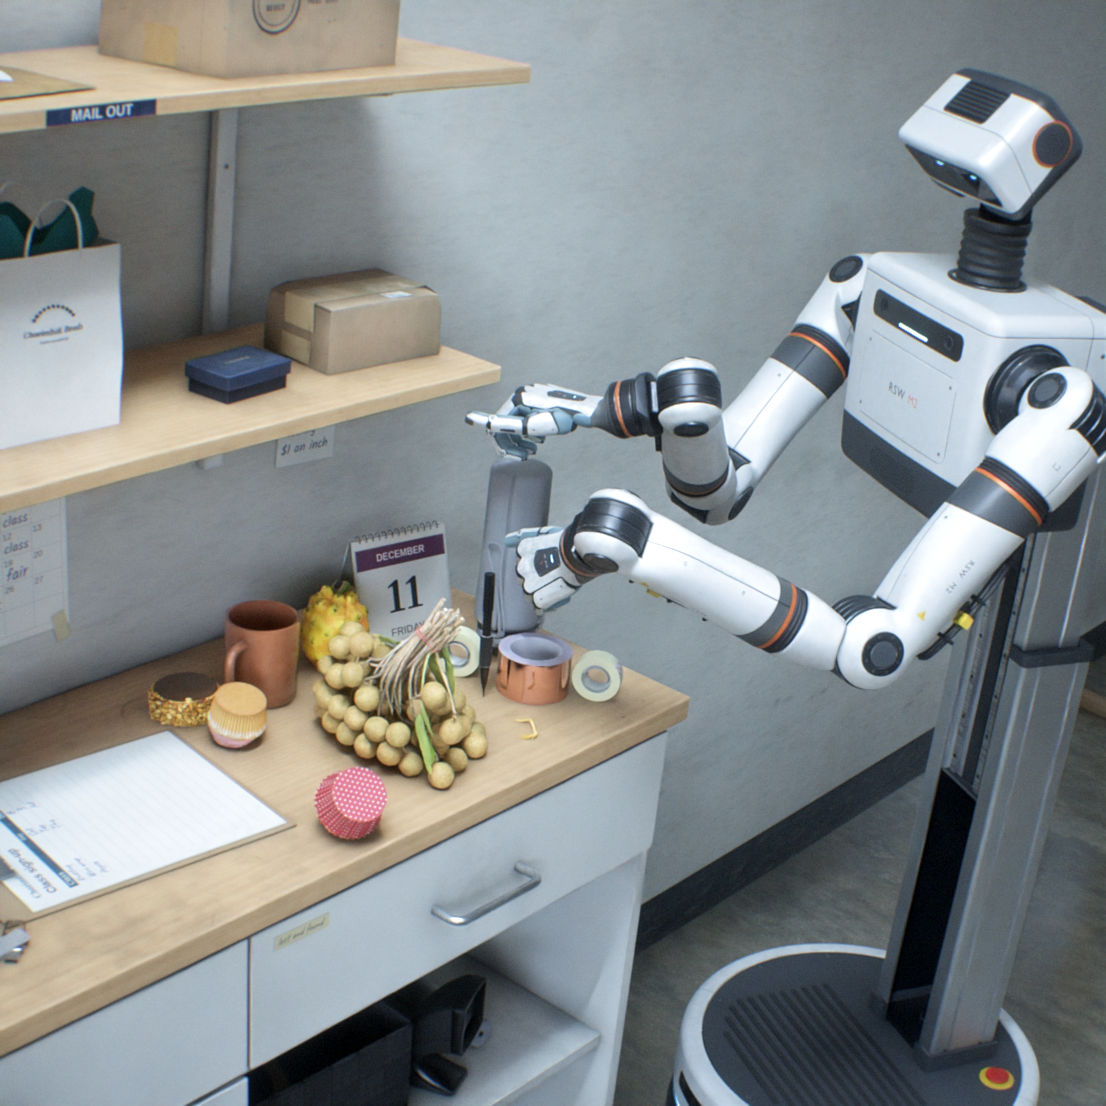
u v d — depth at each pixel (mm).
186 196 1861
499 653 2077
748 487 2213
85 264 1567
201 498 2034
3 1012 1463
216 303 1929
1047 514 2124
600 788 2055
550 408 1941
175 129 1816
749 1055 2566
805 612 1900
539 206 2310
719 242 2650
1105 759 4079
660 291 2580
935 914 2656
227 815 1778
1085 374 1936
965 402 2035
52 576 1899
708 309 2689
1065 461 1922
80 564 1926
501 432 1948
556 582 1945
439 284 2218
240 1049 1708
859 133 2842
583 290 2443
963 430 2044
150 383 1767
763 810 3404
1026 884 2487
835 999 2708
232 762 1878
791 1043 2602
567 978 2361
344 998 1813
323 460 2169
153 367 1811
